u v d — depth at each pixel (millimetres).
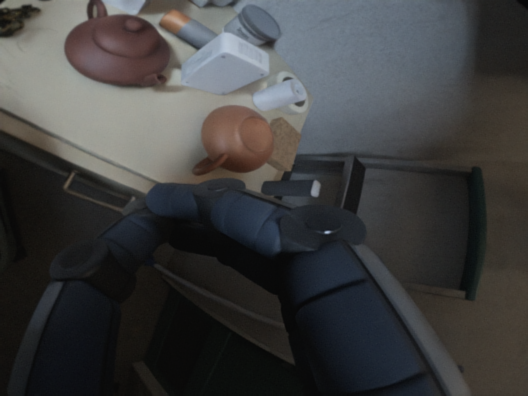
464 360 219
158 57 132
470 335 247
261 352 604
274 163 319
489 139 315
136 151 179
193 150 228
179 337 865
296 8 199
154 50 119
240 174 288
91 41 82
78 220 724
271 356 560
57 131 119
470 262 308
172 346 858
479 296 282
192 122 220
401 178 546
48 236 621
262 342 541
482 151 364
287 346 491
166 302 1049
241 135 189
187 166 225
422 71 248
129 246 54
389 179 571
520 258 251
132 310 913
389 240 492
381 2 142
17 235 462
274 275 54
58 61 95
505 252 283
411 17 149
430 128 387
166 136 200
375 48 241
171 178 213
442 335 288
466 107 274
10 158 464
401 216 500
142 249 58
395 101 355
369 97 374
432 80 257
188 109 212
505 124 249
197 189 58
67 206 683
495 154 345
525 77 129
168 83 185
